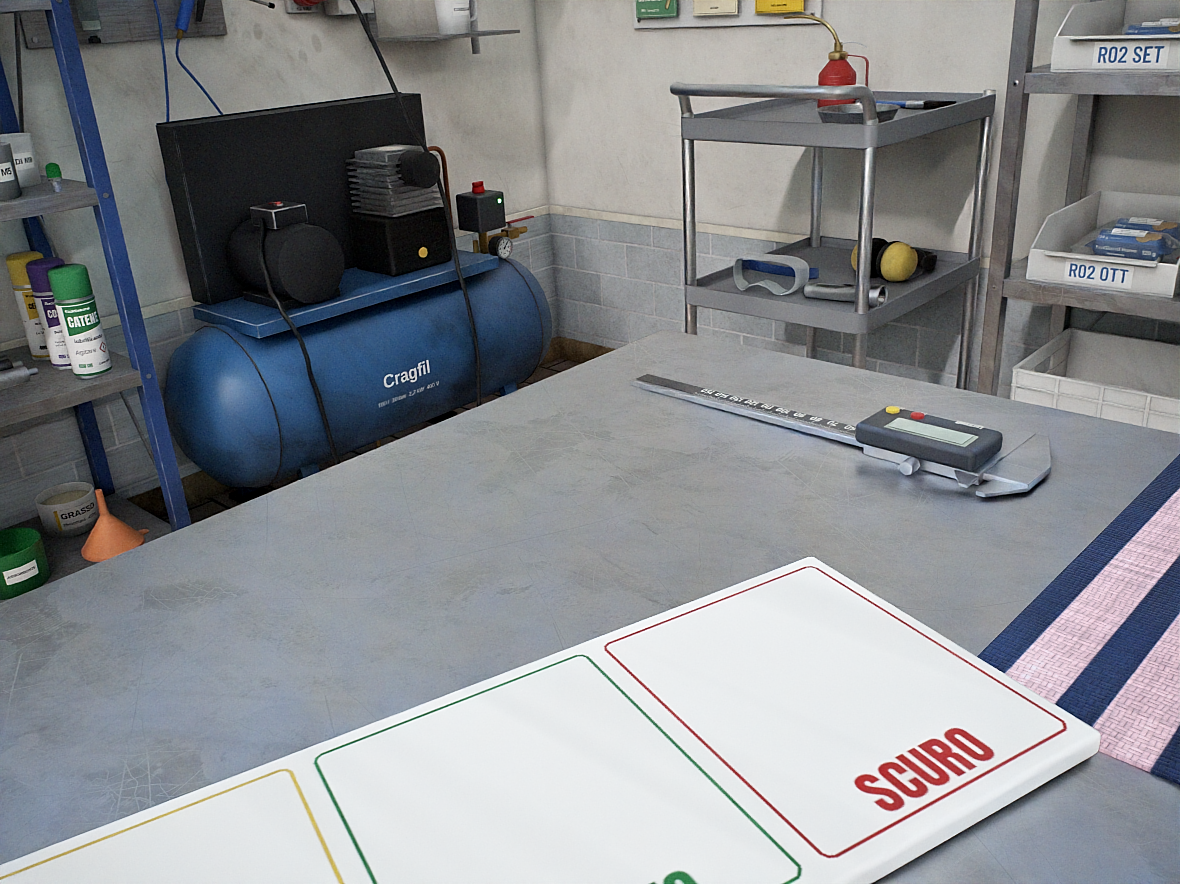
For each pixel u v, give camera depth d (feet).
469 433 1.799
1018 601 1.231
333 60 8.101
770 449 1.670
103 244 5.968
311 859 0.879
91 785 1.021
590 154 9.646
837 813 0.893
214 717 1.110
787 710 1.022
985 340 6.302
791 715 1.015
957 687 1.039
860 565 1.326
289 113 7.409
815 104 7.460
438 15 8.106
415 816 0.919
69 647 1.250
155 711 1.125
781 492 1.527
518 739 1.006
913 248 6.903
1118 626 1.166
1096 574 1.268
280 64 7.780
